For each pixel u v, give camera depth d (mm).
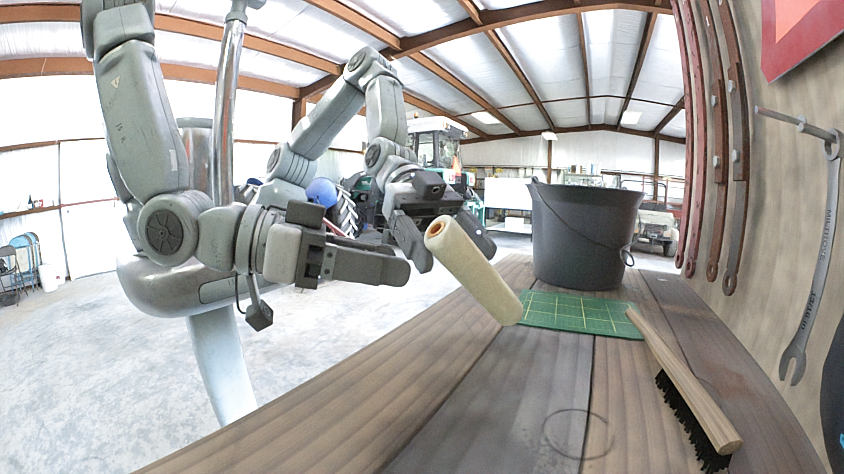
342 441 214
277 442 201
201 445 174
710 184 499
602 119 9811
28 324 1161
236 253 224
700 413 169
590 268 586
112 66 138
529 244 6249
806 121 153
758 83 247
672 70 4351
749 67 261
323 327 2292
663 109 6736
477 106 8666
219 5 2518
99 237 2931
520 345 387
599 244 560
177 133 215
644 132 9569
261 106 5519
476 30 3890
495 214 12345
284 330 2180
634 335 384
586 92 6620
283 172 656
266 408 240
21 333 993
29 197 1768
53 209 2137
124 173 171
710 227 497
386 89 491
